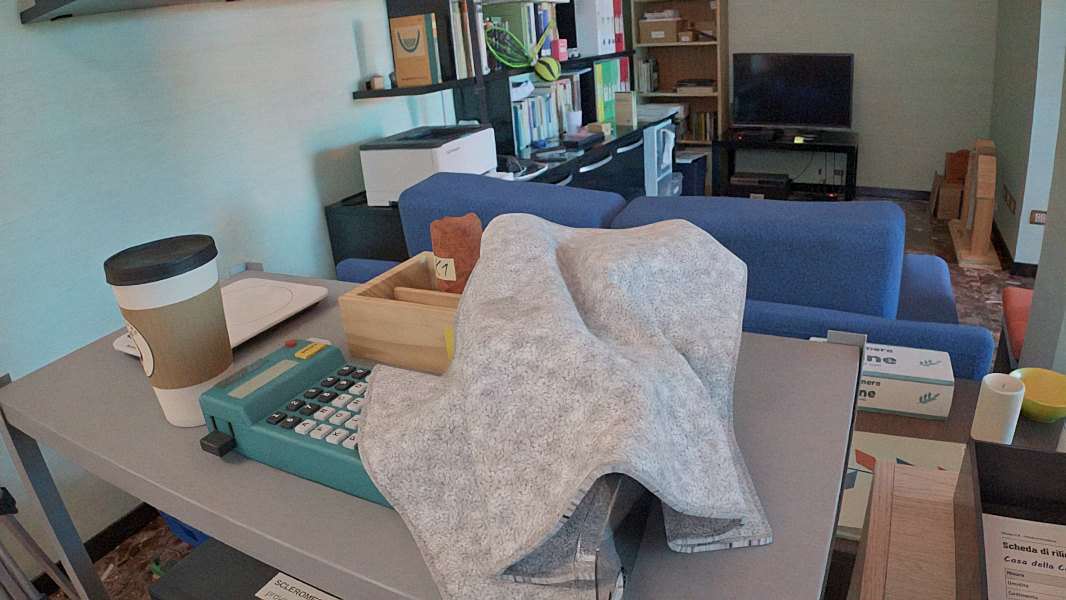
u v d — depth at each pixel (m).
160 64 1.713
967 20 3.765
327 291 0.771
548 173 2.589
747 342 0.608
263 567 0.812
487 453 0.370
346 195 2.461
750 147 4.191
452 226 0.635
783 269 1.193
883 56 4.102
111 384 0.626
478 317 0.433
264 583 0.785
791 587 0.340
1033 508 0.515
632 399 0.361
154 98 1.716
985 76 3.840
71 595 1.400
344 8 2.311
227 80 1.925
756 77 4.293
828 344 0.591
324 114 2.307
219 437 0.487
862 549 0.564
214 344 0.532
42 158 1.456
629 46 4.803
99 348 0.714
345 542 0.403
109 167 1.627
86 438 0.532
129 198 1.694
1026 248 2.948
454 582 0.362
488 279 0.489
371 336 0.624
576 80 3.548
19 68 1.362
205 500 0.447
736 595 0.340
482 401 0.383
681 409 0.392
